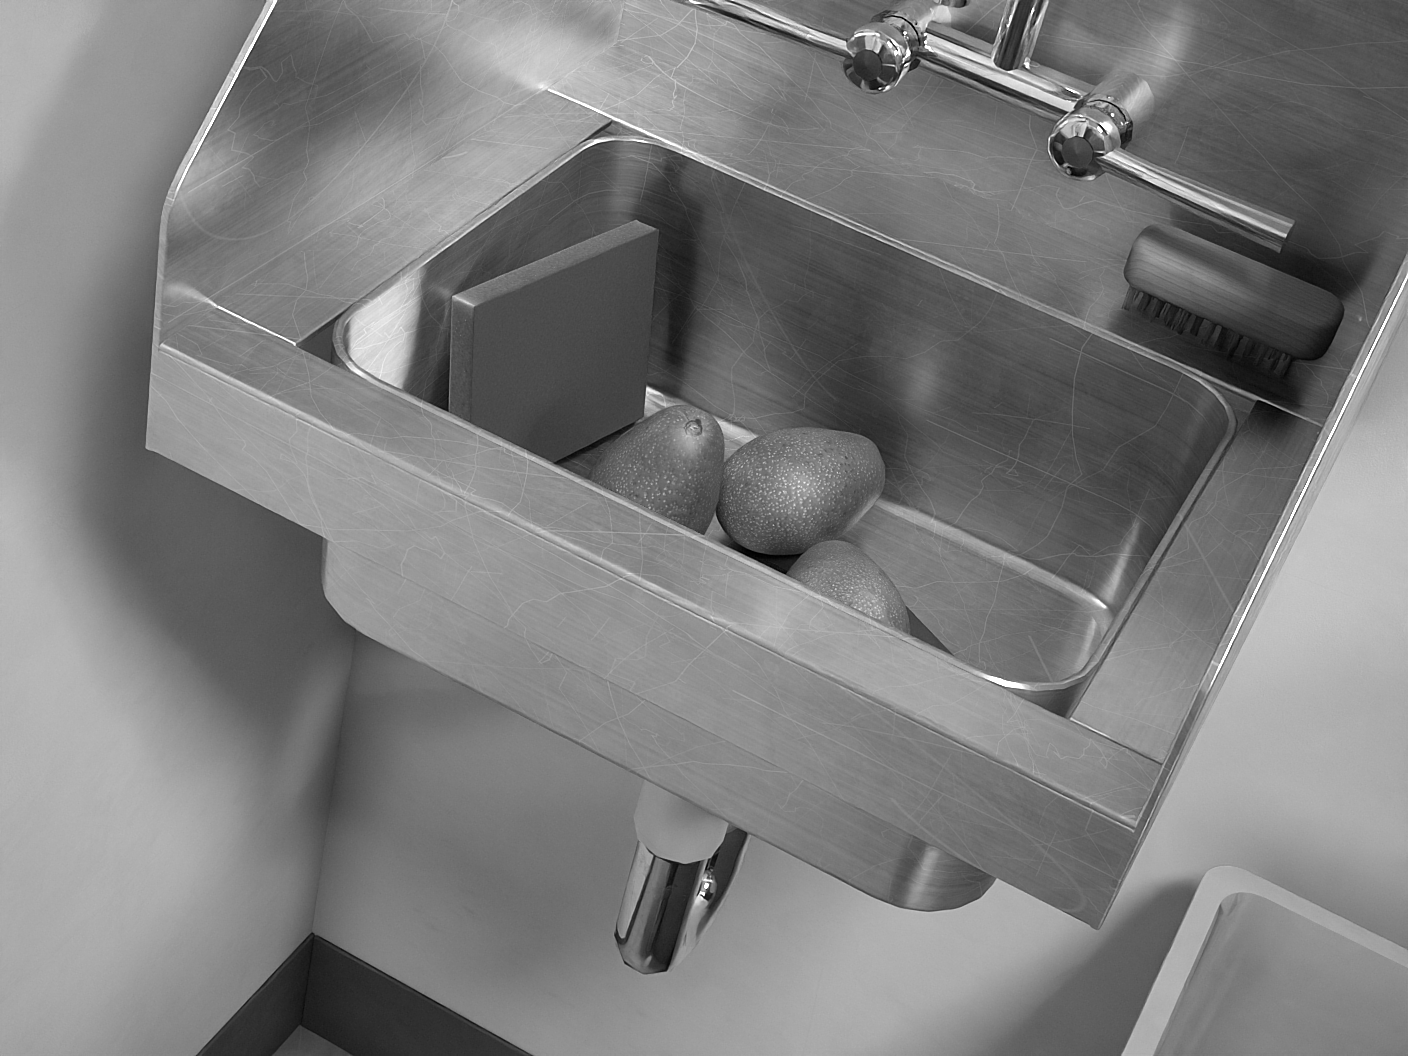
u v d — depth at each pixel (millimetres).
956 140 1046
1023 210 1048
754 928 1407
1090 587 1035
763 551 995
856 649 775
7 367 953
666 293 1067
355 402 827
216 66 999
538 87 1040
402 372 933
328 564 914
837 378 1046
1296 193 985
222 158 813
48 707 1115
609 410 1050
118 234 986
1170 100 990
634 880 1076
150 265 1021
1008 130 1032
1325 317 959
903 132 1057
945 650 965
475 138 999
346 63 865
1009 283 996
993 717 761
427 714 1447
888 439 1049
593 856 1441
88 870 1237
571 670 871
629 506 813
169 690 1230
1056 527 1030
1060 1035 1333
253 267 869
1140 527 1006
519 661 882
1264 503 899
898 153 1063
